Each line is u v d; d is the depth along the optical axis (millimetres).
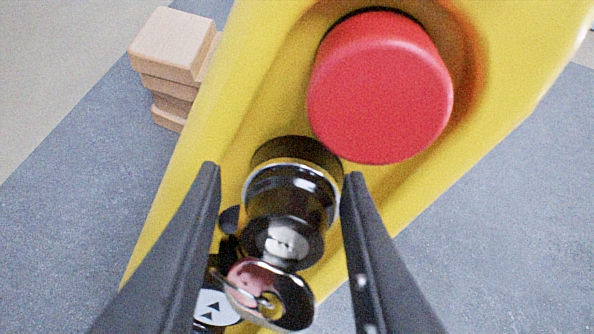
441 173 97
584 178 430
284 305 83
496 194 395
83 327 264
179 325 59
